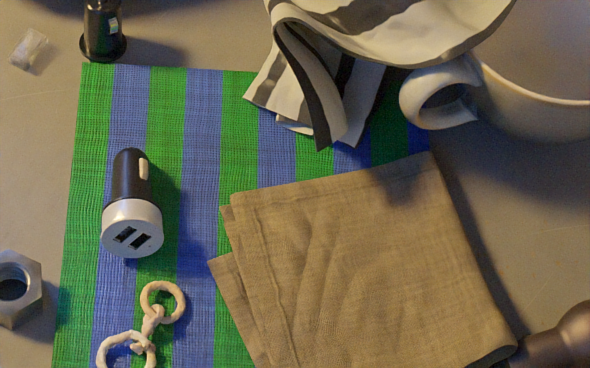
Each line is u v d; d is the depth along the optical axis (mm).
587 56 783
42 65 801
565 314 690
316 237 731
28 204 751
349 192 748
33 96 789
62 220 745
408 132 773
